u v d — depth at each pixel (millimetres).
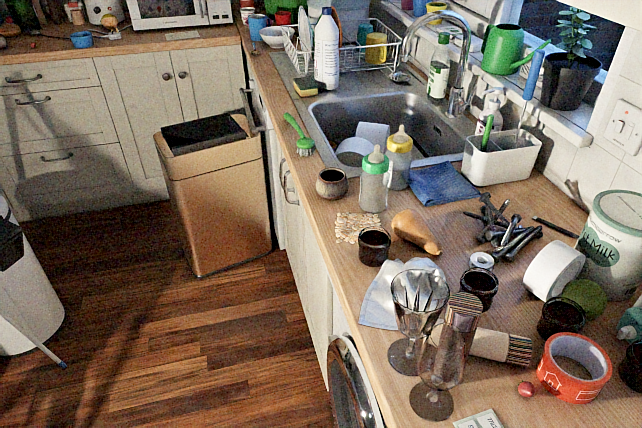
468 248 958
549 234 992
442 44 1424
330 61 1535
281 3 2206
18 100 2061
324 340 1426
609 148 964
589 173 1028
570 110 1102
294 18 2208
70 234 2396
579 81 1044
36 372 1753
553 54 1116
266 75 1724
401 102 1604
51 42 2045
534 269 800
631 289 824
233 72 2240
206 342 1858
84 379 1729
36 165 2270
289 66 1791
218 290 2081
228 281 2125
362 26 1802
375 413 934
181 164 1773
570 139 1025
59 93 2092
